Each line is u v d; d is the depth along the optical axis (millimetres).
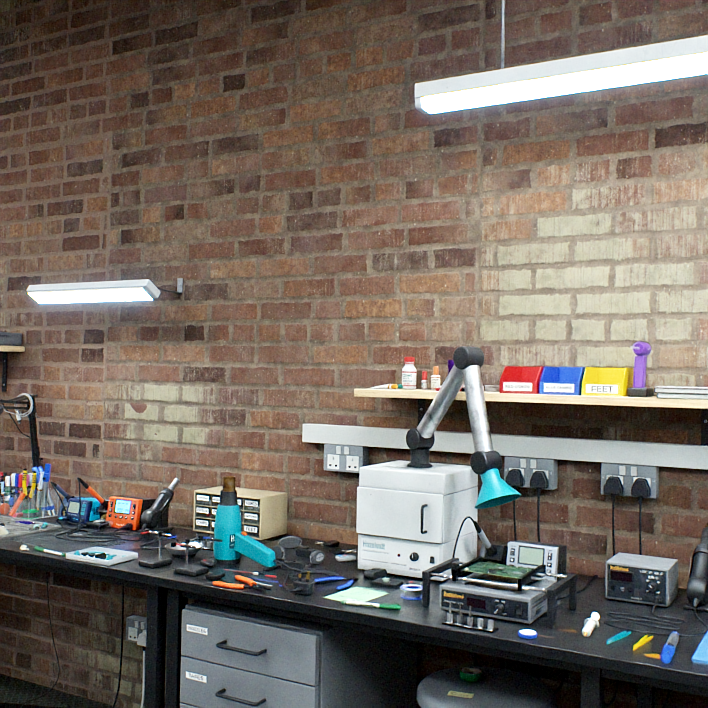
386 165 2787
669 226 2348
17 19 3700
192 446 3161
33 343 3599
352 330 2835
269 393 2996
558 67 2044
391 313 2766
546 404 2506
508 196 2579
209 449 3121
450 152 2677
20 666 3589
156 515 2898
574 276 2474
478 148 2631
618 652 1748
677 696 2307
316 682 2117
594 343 2443
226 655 2247
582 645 1789
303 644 2130
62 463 3495
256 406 3022
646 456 2325
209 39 3168
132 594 3289
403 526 2334
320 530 2877
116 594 3331
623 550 2387
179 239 3216
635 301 2388
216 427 3108
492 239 2601
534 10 2555
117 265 3372
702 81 2315
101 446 3391
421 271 2718
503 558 2390
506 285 2576
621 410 2399
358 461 2765
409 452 2722
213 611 2298
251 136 3061
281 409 2970
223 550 2467
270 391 2994
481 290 2616
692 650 1770
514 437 2510
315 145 2927
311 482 2901
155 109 3291
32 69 3644
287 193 2980
